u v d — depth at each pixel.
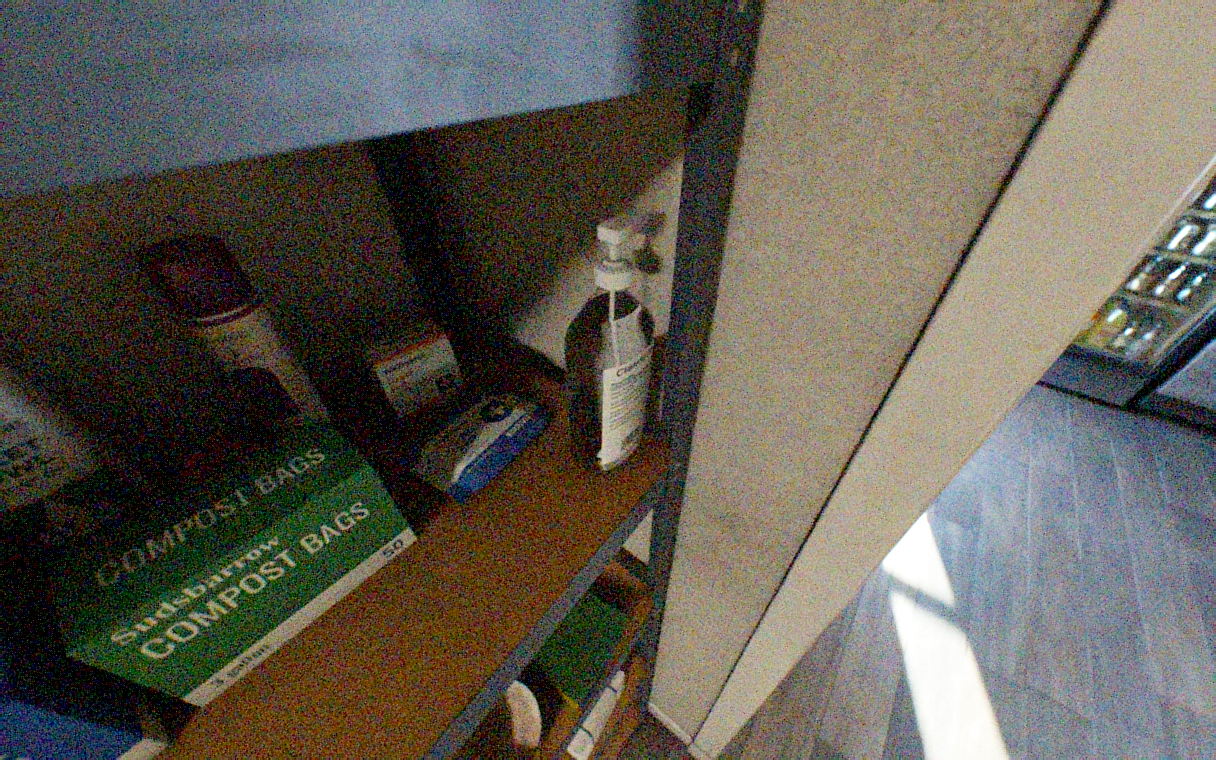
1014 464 2.201
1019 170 0.224
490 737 0.600
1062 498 2.044
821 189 0.299
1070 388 2.580
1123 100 0.192
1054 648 1.550
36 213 0.336
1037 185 0.222
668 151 0.352
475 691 0.313
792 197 0.313
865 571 0.447
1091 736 1.359
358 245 0.534
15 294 0.343
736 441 0.486
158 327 0.418
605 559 0.422
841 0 0.242
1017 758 1.317
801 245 0.327
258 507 0.300
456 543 0.402
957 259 0.273
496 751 0.588
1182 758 1.319
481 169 0.505
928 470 0.344
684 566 0.726
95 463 0.351
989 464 2.200
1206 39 0.172
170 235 0.399
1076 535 1.896
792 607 0.565
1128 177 0.203
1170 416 2.482
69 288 0.364
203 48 0.087
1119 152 0.200
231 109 0.093
